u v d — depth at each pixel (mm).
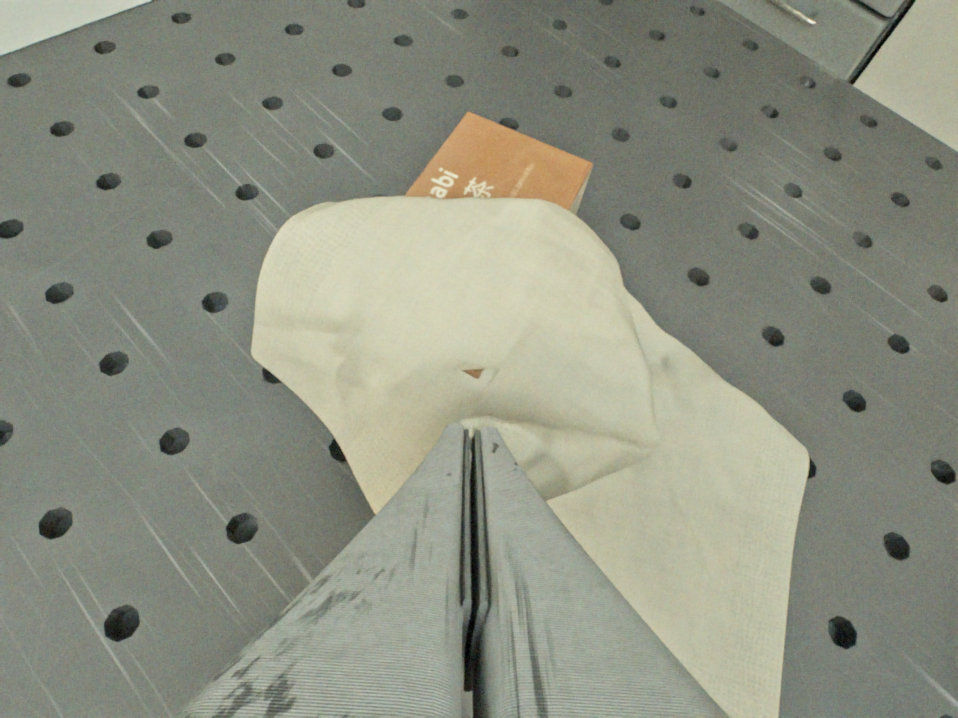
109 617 225
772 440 276
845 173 385
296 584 236
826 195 373
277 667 67
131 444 255
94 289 288
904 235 364
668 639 240
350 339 218
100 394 264
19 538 233
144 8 388
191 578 233
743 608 249
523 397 221
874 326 328
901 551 274
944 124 1294
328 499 253
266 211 321
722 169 374
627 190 357
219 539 241
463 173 251
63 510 244
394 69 386
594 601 82
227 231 312
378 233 213
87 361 270
